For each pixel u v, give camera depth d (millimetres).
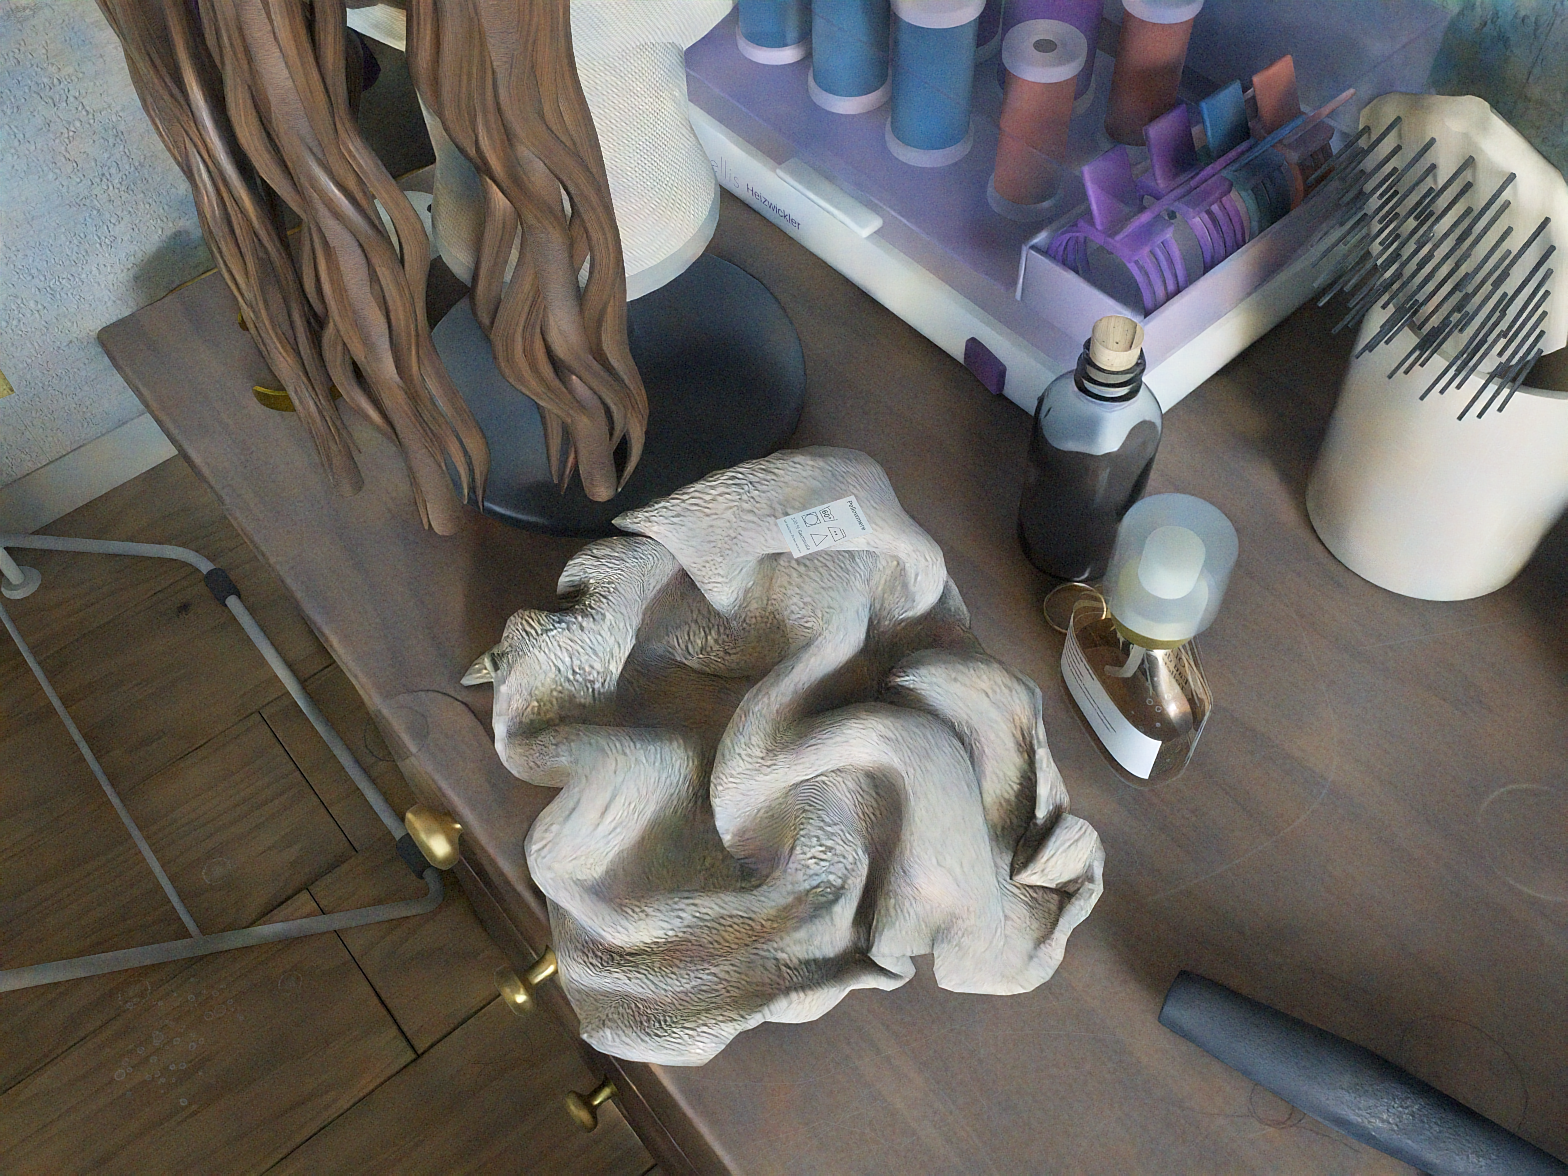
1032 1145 379
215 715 1350
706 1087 391
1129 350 409
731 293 552
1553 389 468
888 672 447
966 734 428
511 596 488
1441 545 449
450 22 307
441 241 454
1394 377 419
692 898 393
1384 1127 359
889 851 417
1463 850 425
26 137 1228
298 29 306
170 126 359
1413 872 421
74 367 1399
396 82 1431
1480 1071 387
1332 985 402
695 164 450
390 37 356
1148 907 417
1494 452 410
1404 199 327
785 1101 388
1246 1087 387
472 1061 1153
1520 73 556
